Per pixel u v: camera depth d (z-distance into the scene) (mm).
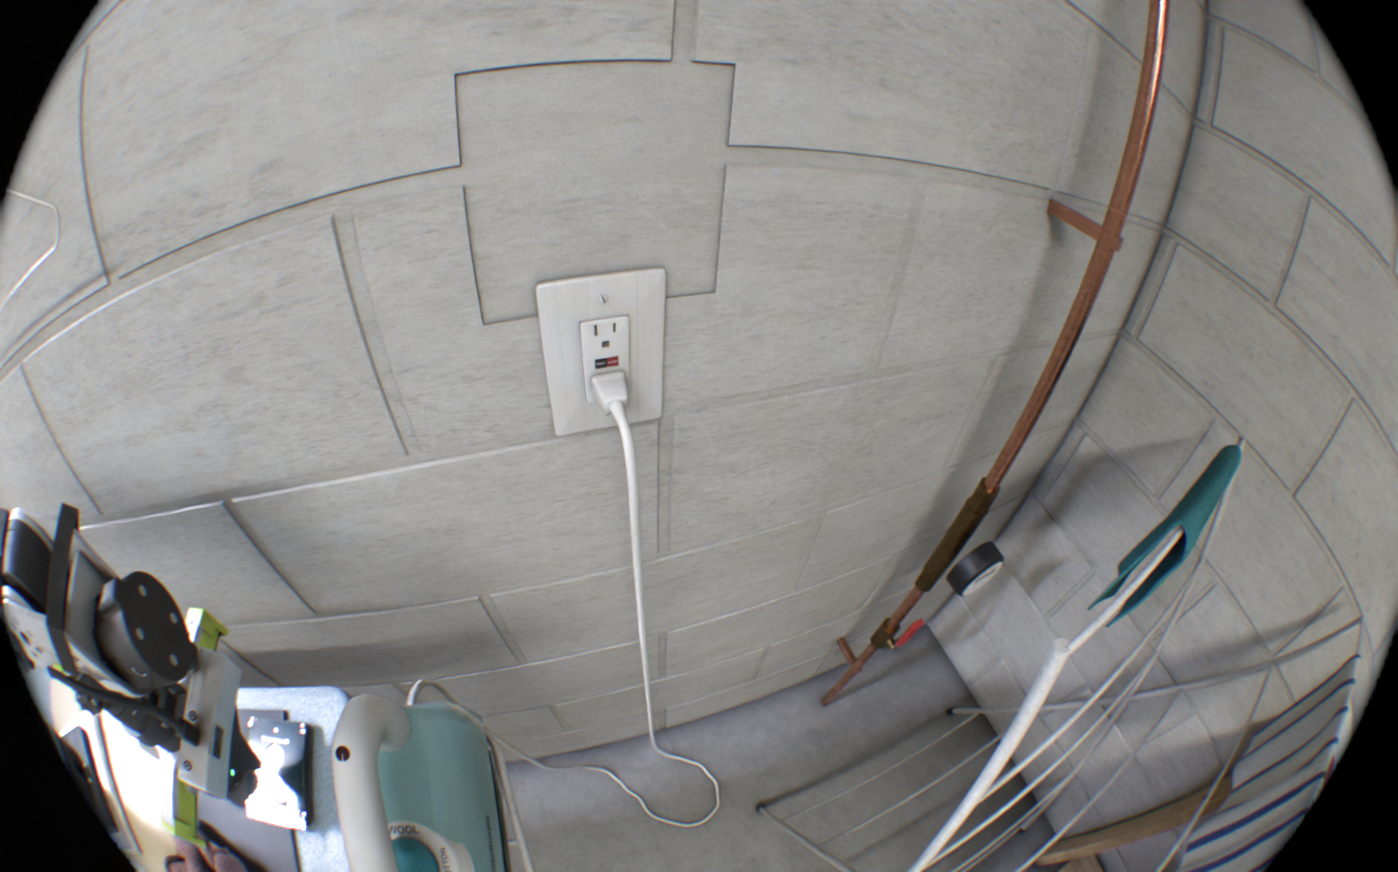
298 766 230
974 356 520
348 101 182
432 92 200
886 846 804
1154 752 528
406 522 377
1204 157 401
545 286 298
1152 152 410
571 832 822
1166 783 469
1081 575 783
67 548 80
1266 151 282
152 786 132
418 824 202
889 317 430
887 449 564
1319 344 276
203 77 123
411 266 258
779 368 418
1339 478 243
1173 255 517
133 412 201
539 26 199
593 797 900
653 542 513
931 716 1076
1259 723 302
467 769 258
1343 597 194
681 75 246
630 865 773
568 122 243
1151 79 238
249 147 166
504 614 511
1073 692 780
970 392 560
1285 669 285
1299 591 298
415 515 376
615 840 820
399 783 221
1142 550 370
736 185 302
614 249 305
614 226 295
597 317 325
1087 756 627
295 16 135
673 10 215
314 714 279
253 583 347
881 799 906
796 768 985
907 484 647
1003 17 259
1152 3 191
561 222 281
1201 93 354
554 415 363
